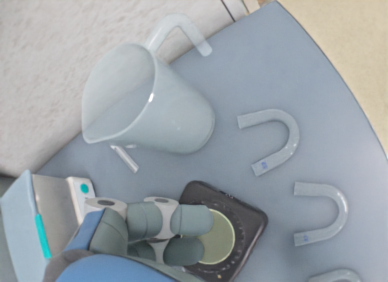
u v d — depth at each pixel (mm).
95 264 56
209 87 292
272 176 241
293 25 258
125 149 332
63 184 297
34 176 261
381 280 161
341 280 184
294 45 254
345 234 195
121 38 261
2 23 164
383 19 830
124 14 232
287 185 233
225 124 275
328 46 960
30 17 179
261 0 1155
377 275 165
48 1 175
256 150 254
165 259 170
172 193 288
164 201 168
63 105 318
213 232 238
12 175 414
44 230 221
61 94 297
